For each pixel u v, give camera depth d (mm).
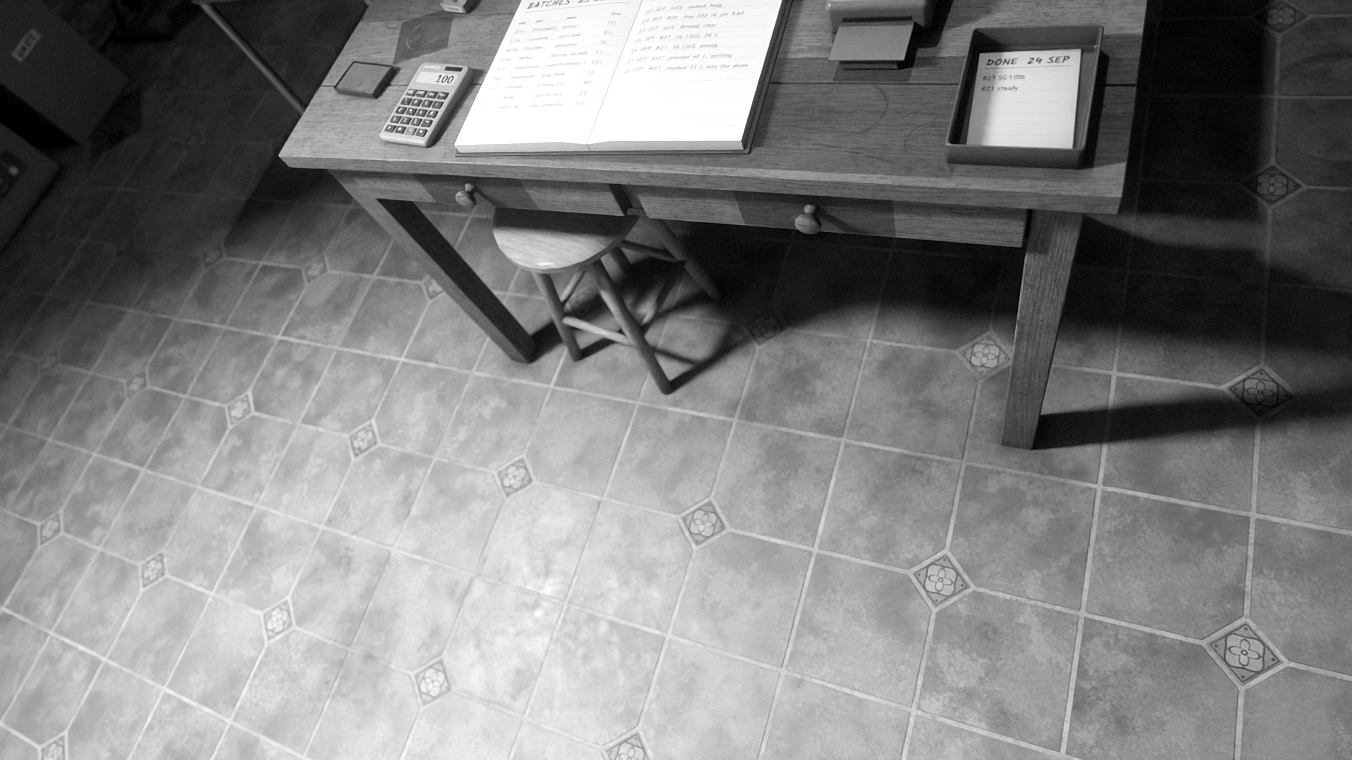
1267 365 1383
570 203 1173
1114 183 800
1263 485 1305
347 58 1345
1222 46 1687
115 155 2950
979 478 1455
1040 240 933
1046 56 888
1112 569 1321
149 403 2269
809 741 1352
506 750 1508
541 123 1081
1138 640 1265
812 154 938
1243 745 1165
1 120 3105
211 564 1935
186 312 2399
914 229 974
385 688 1643
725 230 1887
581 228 1402
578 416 1788
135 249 2634
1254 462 1324
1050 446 1440
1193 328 1450
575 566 1630
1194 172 1582
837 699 1367
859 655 1387
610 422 1754
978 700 1300
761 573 1504
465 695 1583
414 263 2173
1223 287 1465
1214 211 1534
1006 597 1355
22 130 3118
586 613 1578
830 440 1577
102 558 2060
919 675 1344
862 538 1474
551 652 1566
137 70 3195
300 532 1892
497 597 1654
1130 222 1578
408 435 1917
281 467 2001
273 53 2909
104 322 2510
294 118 2675
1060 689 1270
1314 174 1504
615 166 1030
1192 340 1442
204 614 1875
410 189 1288
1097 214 1608
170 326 2395
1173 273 1507
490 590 1666
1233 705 1190
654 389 1756
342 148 1236
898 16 947
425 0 1349
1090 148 826
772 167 948
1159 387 1424
